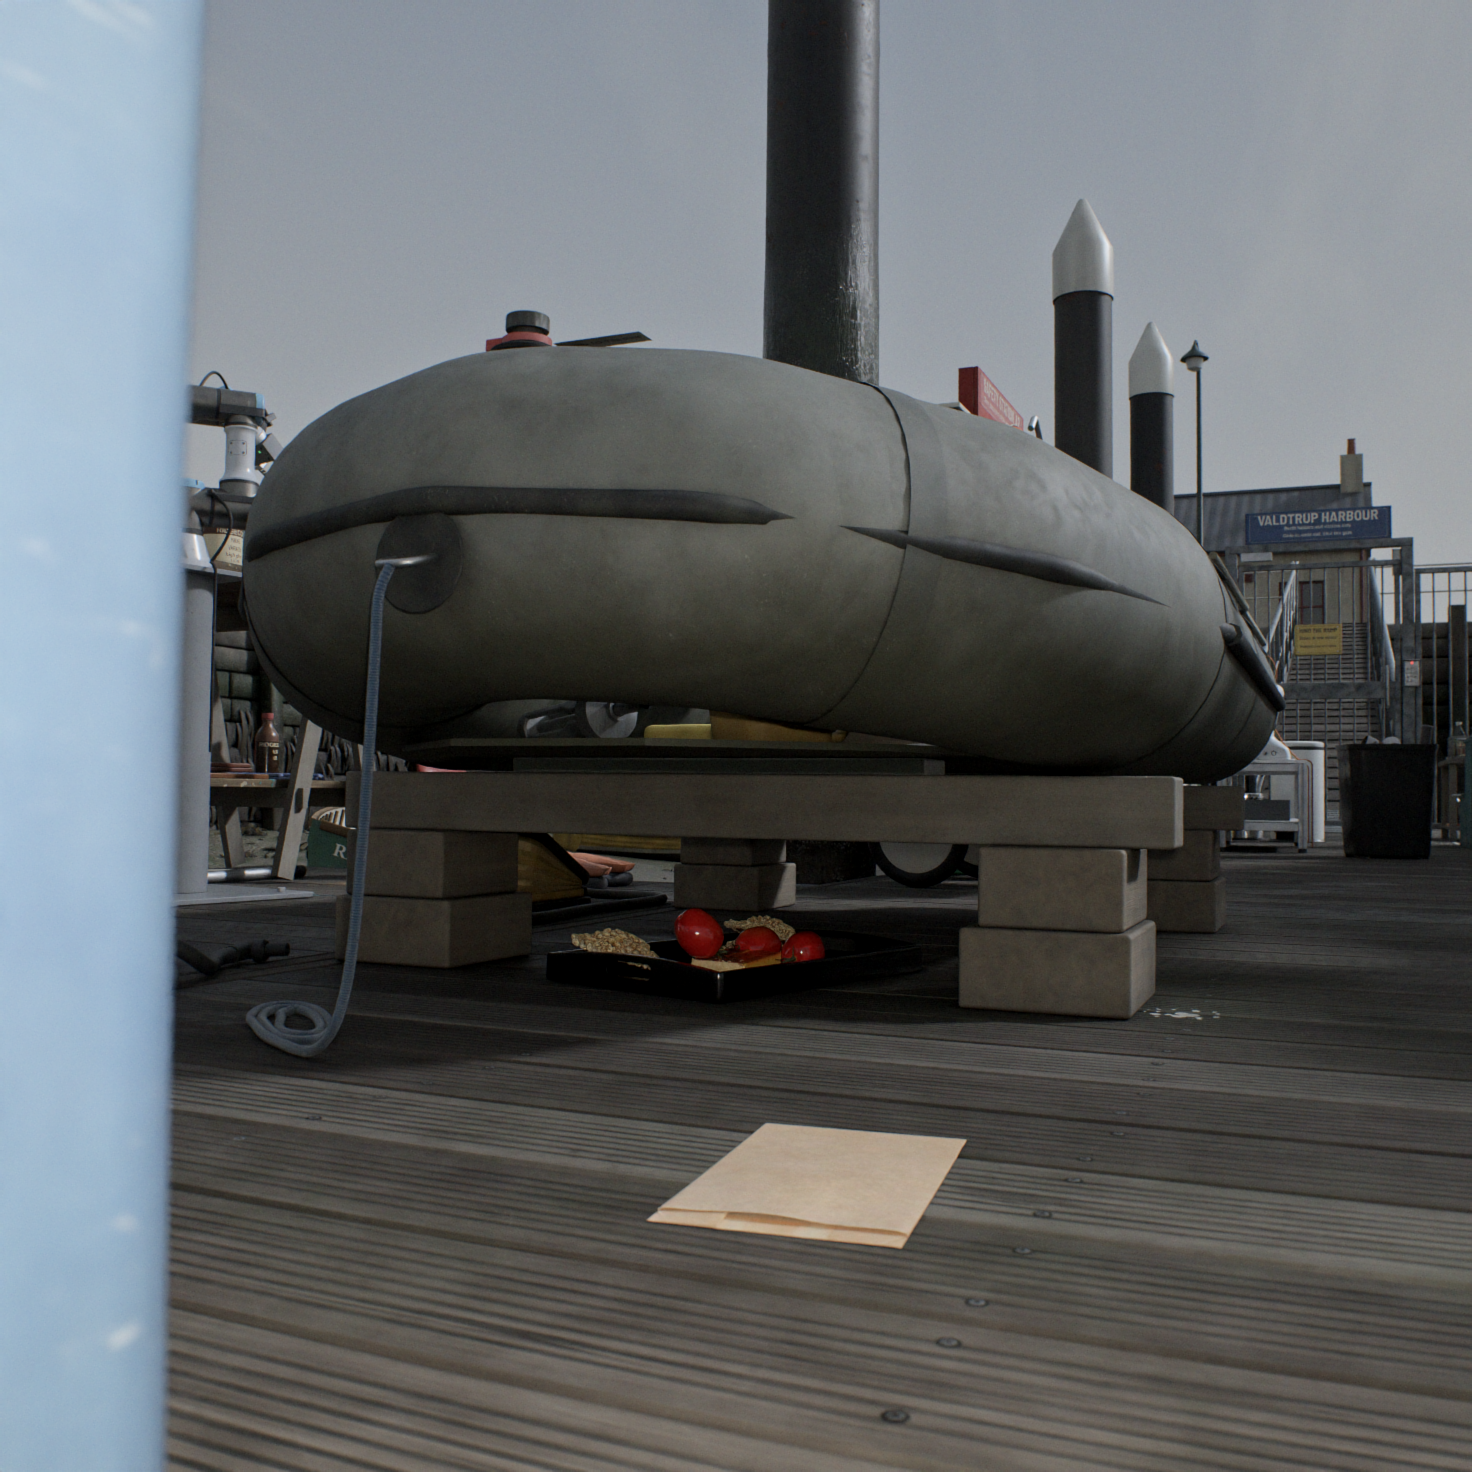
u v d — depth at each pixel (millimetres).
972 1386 583
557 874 2878
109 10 193
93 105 191
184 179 210
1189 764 2160
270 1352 605
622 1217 813
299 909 2837
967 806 1705
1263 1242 774
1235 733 2257
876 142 4825
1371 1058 1333
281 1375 581
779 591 1272
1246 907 3212
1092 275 9552
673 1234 783
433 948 1933
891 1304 677
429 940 1936
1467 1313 664
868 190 4769
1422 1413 555
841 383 1369
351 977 1234
